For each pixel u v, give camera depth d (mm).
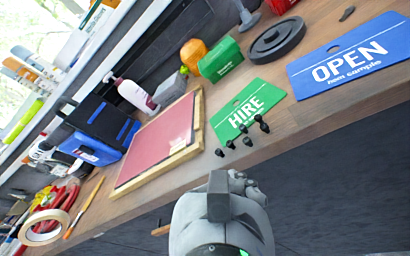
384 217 507
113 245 642
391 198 429
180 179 358
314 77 283
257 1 672
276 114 293
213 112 428
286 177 361
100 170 759
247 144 279
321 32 342
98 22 710
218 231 106
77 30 849
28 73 892
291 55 360
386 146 301
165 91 619
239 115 351
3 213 1675
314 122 241
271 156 287
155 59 696
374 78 224
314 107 254
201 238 104
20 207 1364
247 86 393
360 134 280
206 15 599
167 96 635
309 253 782
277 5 479
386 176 364
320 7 395
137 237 593
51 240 586
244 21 604
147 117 764
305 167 339
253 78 402
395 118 259
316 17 382
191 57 589
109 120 658
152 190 401
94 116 618
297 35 359
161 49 671
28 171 1365
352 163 333
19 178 1422
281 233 601
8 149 1149
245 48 525
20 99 5700
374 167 342
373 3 301
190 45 581
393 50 228
